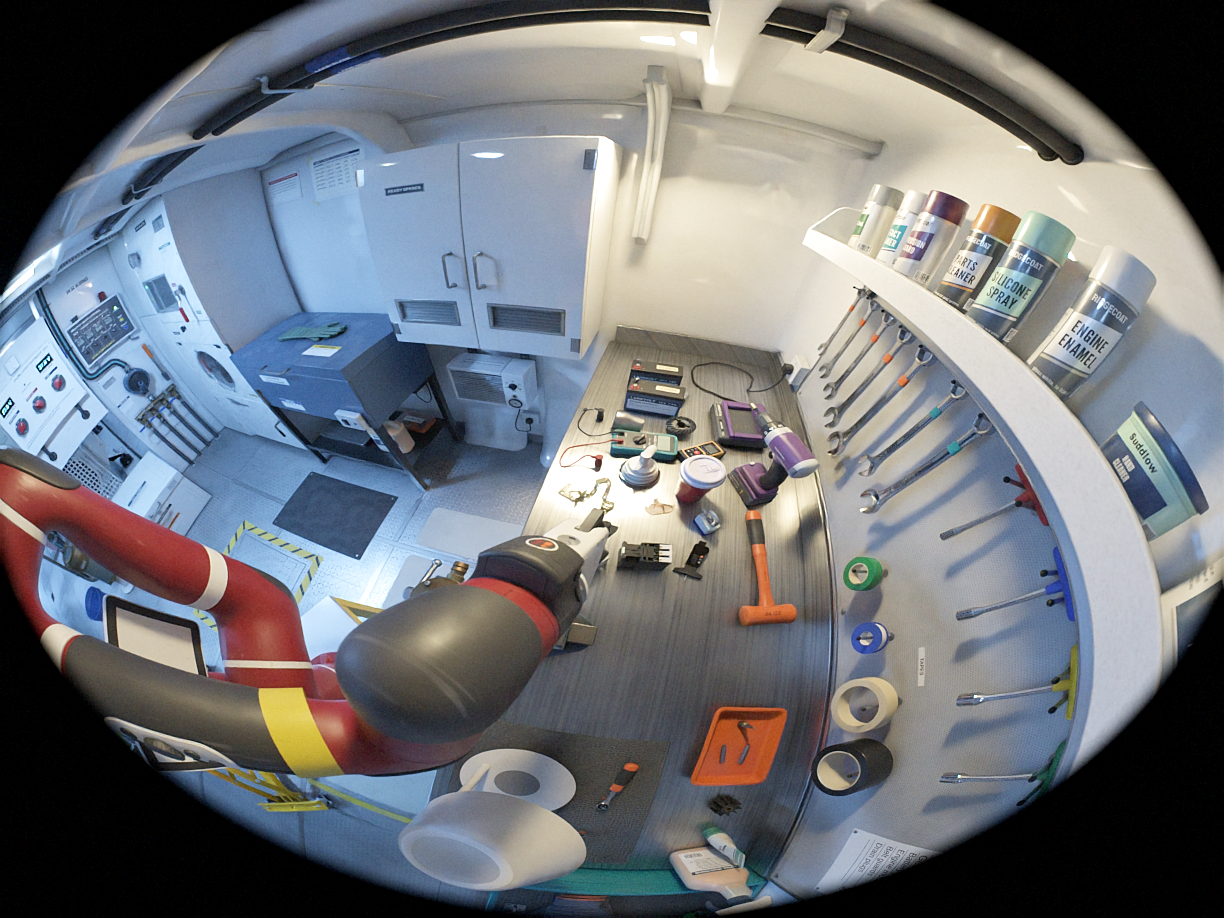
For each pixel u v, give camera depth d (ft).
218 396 4.492
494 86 1.363
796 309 3.457
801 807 0.598
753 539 2.296
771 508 2.603
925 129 0.871
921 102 0.550
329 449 5.126
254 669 0.629
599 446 2.945
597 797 0.878
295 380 3.343
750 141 1.987
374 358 3.528
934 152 1.030
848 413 2.237
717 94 1.214
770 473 2.353
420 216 2.274
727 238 2.940
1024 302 0.631
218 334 2.955
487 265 2.696
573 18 0.341
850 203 2.255
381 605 3.877
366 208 2.168
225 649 0.630
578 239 2.409
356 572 4.179
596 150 1.721
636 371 3.367
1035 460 0.442
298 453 5.652
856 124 1.304
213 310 2.711
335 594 3.824
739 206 2.614
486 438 6.426
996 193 0.747
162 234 1.401
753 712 1.374
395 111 1.582
